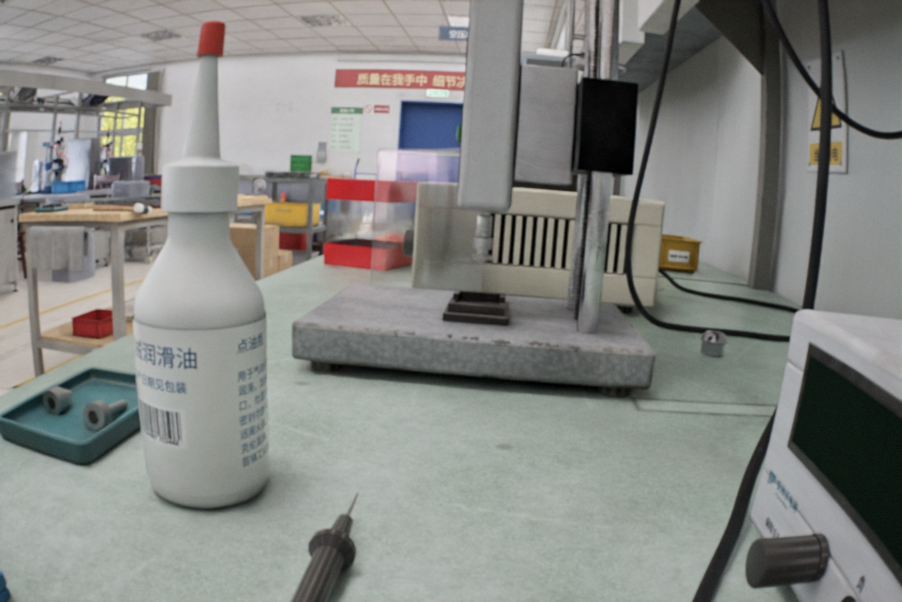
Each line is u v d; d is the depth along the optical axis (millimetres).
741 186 1119
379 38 7902
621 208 628
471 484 263
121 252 2154
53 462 232
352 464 274
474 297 468
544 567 203
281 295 642
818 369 172
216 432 213
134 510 210
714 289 905
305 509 231
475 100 397
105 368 331
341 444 294
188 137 208
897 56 501
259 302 225
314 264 877
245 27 7103
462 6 6137
